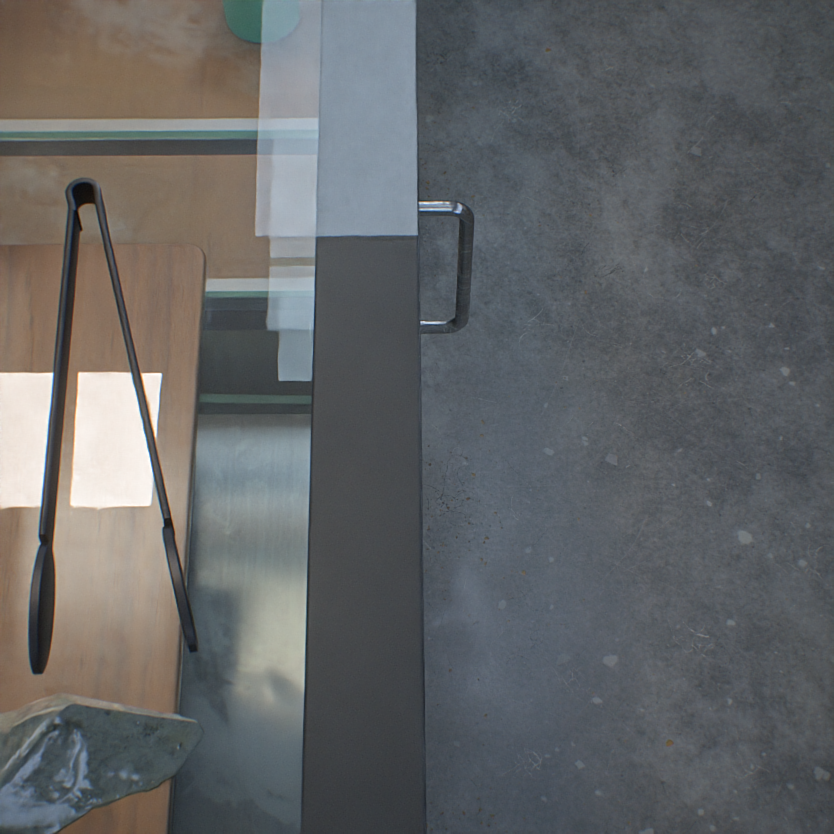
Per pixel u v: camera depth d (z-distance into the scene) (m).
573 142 2.576
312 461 0.756
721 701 2.131
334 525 0.740
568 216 2.507
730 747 2.101
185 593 0.681
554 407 2.344
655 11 2.710
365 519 0.742
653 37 2.682
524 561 2.227
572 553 2.233
